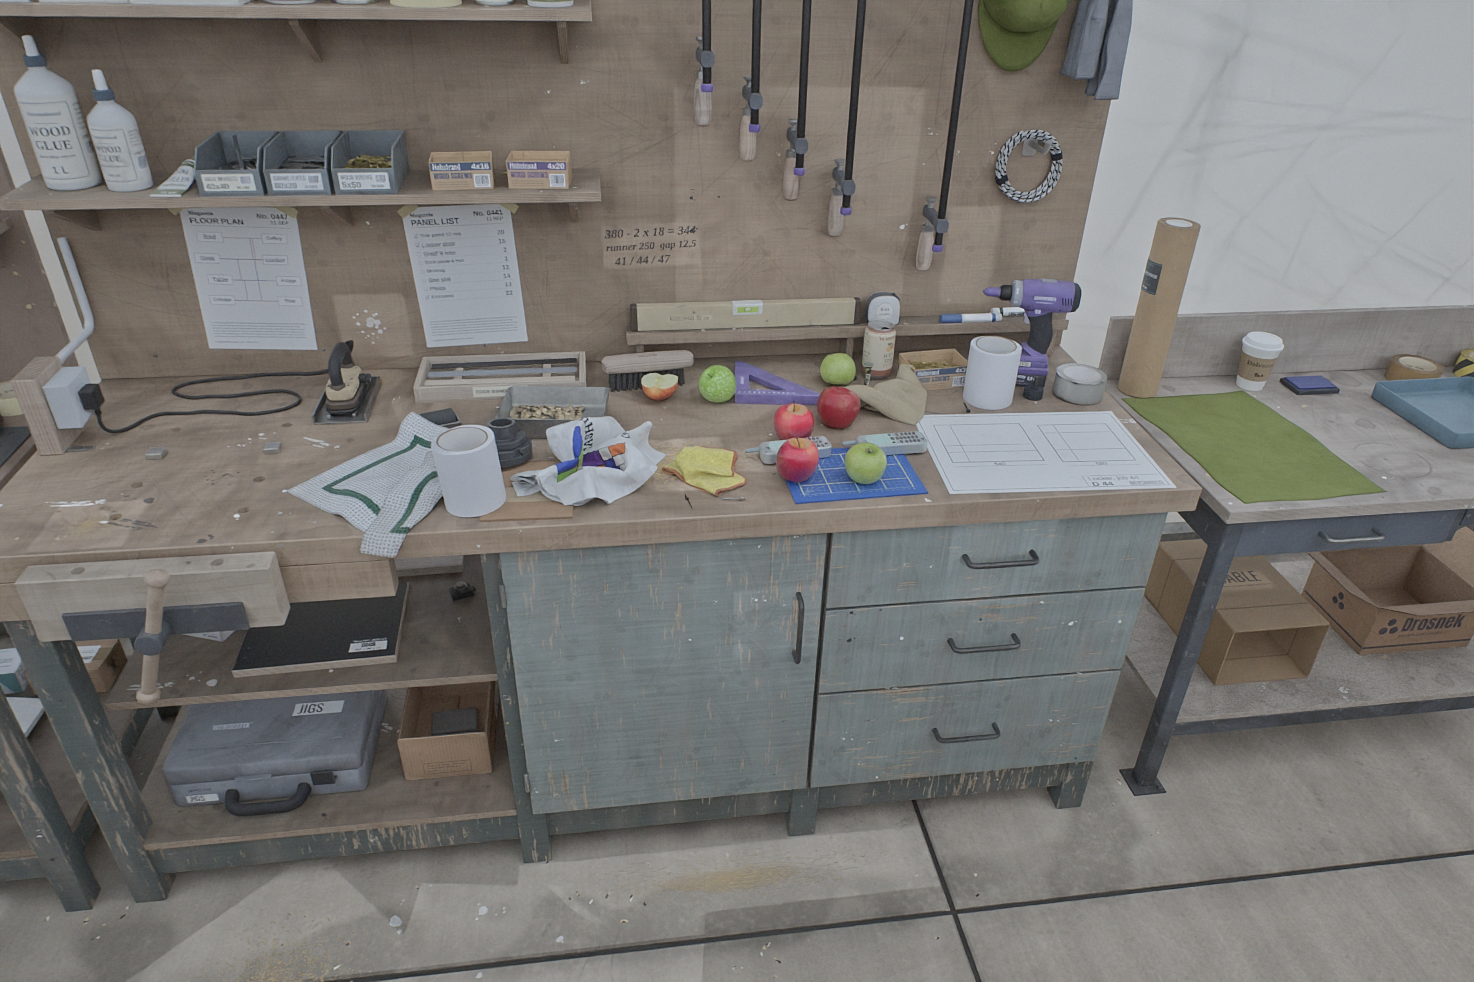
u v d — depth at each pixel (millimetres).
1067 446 1935
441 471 1636
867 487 1783
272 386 2063
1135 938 2048
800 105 1862
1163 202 2613
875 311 2178
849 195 1970
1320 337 2450
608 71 1895
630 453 1740
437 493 1692
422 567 2205
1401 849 2254
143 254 1950
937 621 1933
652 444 1901
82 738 1812
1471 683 2408
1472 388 2403
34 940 1980
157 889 2042
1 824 1997
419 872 2136
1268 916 2100
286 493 1723
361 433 1907
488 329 2130
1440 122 2605
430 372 2075
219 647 1997
